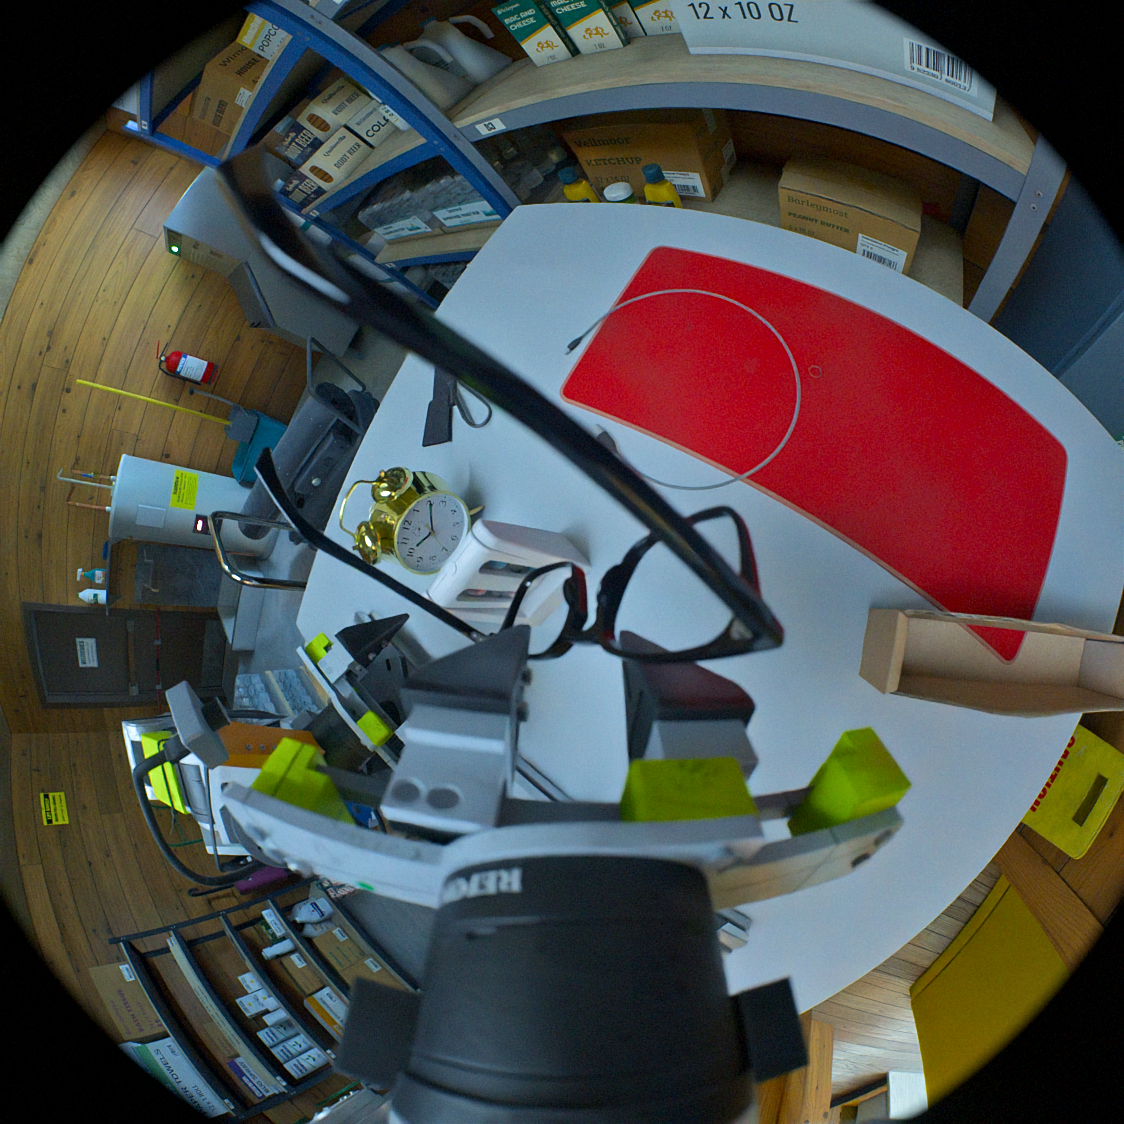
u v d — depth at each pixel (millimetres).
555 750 391
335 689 280
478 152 420
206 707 138
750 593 65
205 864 1477
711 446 340
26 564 752
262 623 2275
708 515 102
